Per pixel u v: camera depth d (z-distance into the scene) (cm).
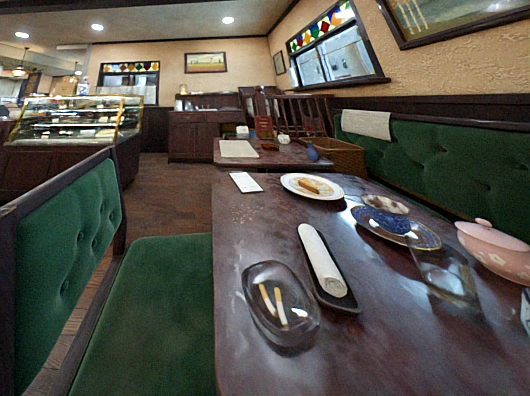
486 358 20.3
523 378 18.9
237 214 46.7
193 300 42.0
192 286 45.1
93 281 76.1
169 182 166.8
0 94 661.8
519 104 59.9
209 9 223.4
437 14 80.1
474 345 21.4
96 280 76.5
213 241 37.9
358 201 51.4
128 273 48.7
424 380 18.9
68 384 32.7
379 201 44.0
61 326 31.6
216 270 31.5
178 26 272.8
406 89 95.8
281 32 253.7
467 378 18.9
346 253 34.4
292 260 33.1
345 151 99.5
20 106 323.2
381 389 18.3
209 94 270.9
